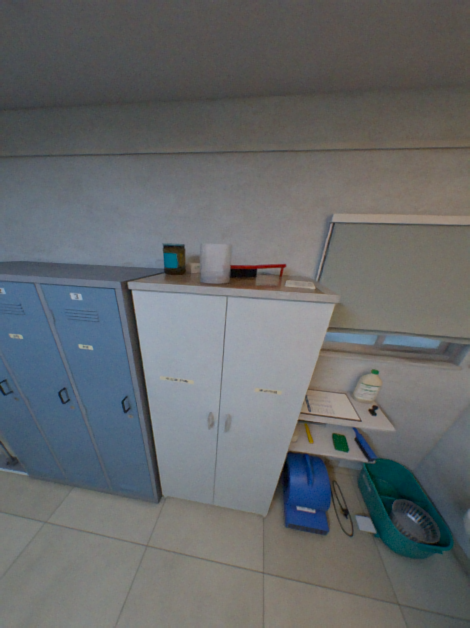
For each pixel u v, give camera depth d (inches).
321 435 49.11
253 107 29.96
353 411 42.93
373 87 26.94
